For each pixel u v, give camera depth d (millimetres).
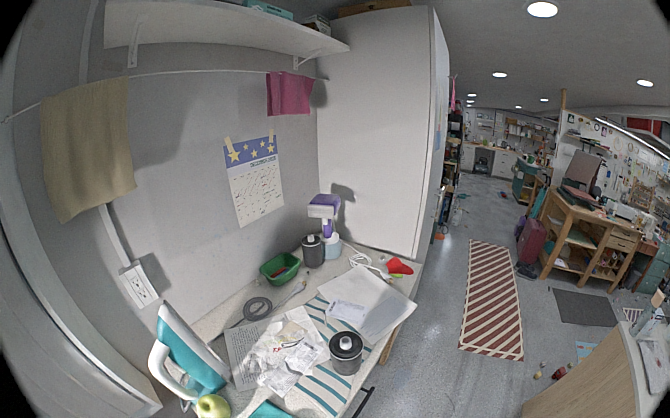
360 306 640
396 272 785
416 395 902
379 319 588
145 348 349
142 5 121
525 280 1654
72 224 191
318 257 798
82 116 149
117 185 252
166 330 264
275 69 616
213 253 578
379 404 877
